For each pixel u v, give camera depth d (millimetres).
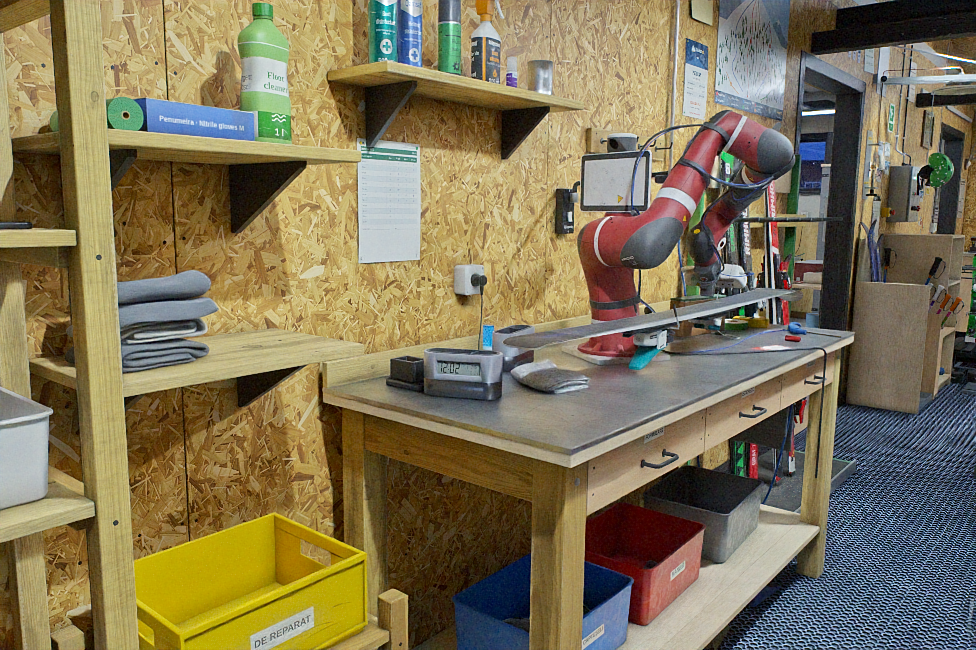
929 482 3766
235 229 1560
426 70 1674
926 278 5510
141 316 1205
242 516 1666
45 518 966
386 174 1877
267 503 1713
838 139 5054
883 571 2818
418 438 1624
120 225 1400
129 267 1421
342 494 1881
